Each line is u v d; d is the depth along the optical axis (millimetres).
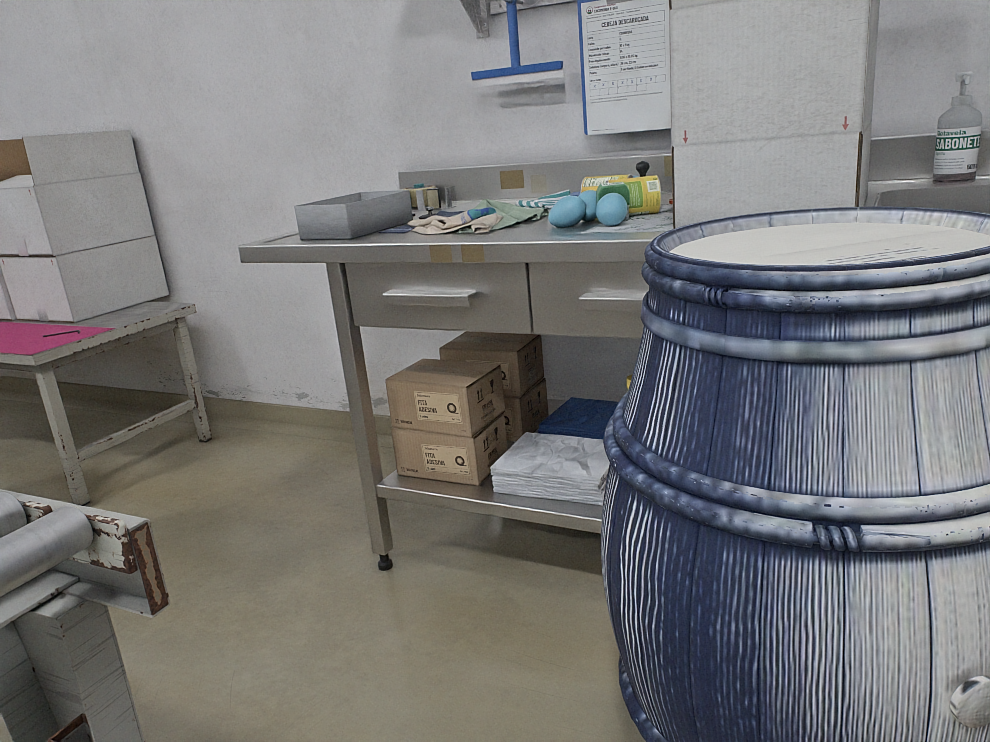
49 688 846
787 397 765
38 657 835
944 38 1624
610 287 1413
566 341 2234
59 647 808
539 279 1472
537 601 1725
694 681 866
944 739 786
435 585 1821
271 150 2492
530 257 1424
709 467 818
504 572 1845
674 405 857
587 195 1589
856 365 741
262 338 2777
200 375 2987
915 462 742
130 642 1733
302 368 2736
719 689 844
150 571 683
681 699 895
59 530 643
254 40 2387
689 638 855
